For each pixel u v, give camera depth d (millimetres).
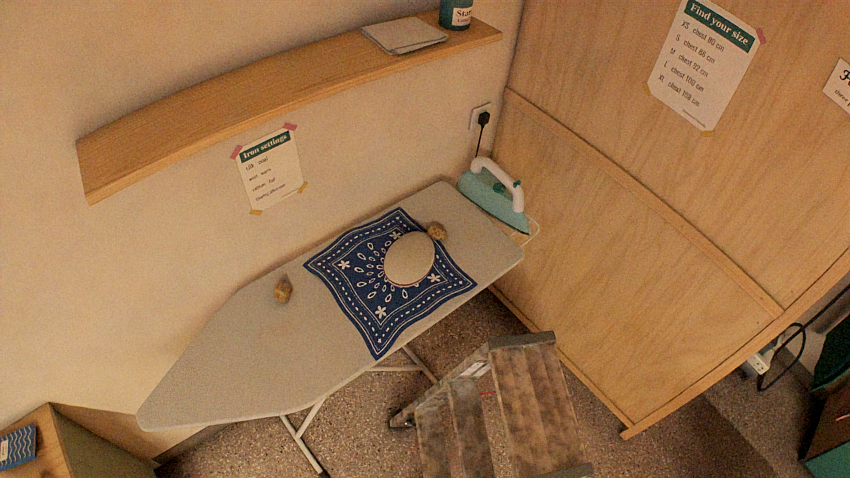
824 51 608
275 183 1044
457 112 1349
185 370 949
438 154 1432
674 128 1013
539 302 1838
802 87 688
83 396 985
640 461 1688
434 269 1205
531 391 1128
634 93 1062
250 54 777
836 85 614
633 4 933
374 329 1075
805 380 1903
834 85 618
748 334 1055
